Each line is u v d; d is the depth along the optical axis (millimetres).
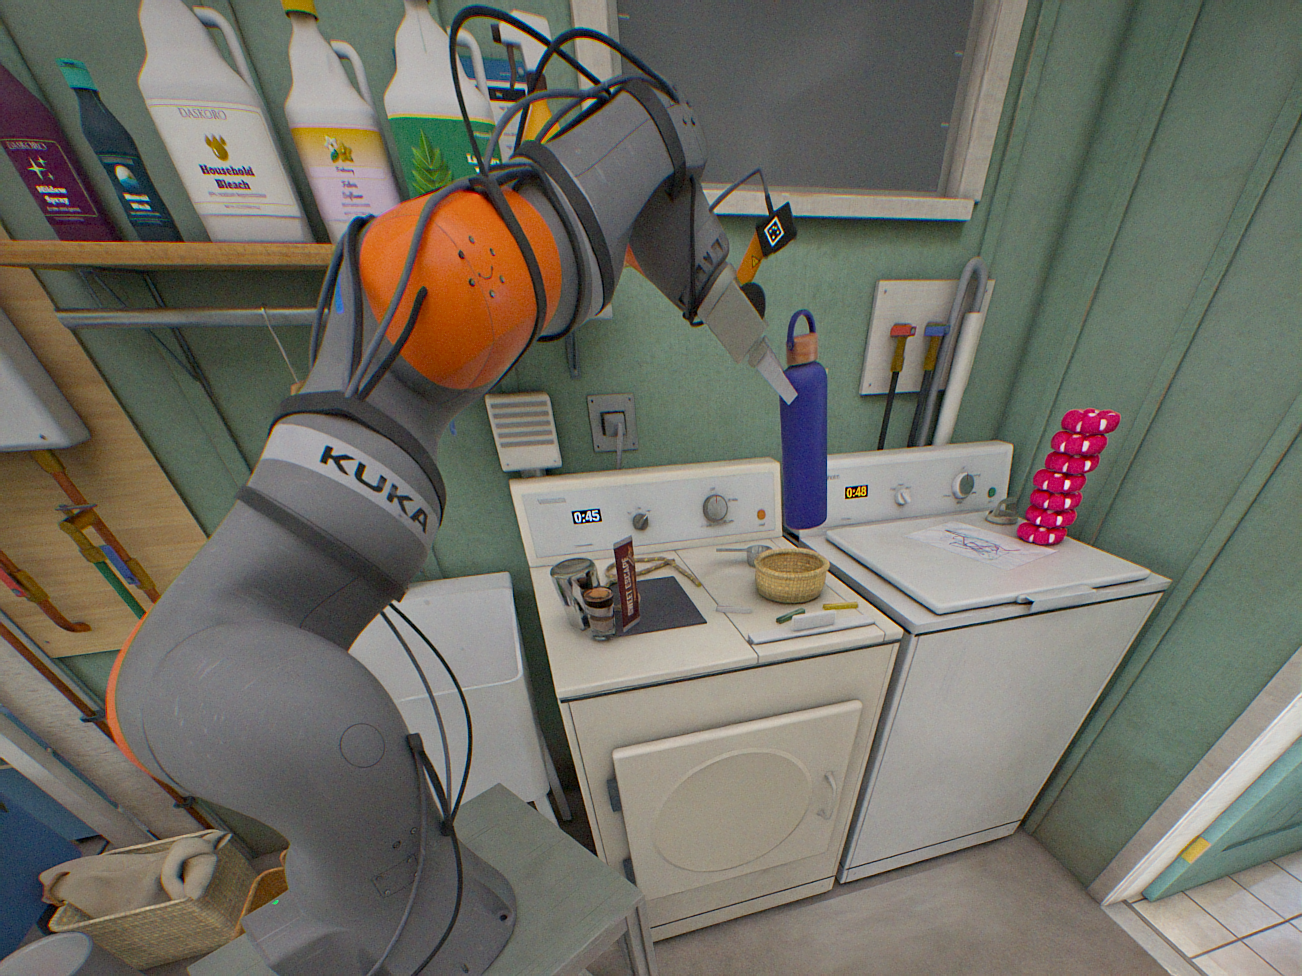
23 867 1336
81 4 752
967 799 1551
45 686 1273
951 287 1302
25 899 1324
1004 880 1704
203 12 726
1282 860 1756
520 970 672
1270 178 955
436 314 438
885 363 1370
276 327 1013
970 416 1551
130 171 765
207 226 826
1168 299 1140
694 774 1058
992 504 1526
